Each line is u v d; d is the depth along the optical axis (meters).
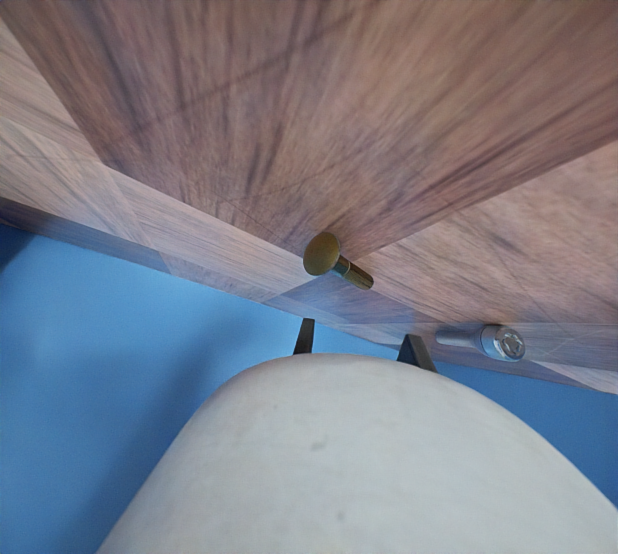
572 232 0.079
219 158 0.084
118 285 0.290
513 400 0.354
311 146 0.069
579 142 0.056
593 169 0.060
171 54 0.059
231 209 0.115
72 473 0.254
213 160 0.086
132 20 0.056
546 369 0.269
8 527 0.238
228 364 0.326
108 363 0.275
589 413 0.301
